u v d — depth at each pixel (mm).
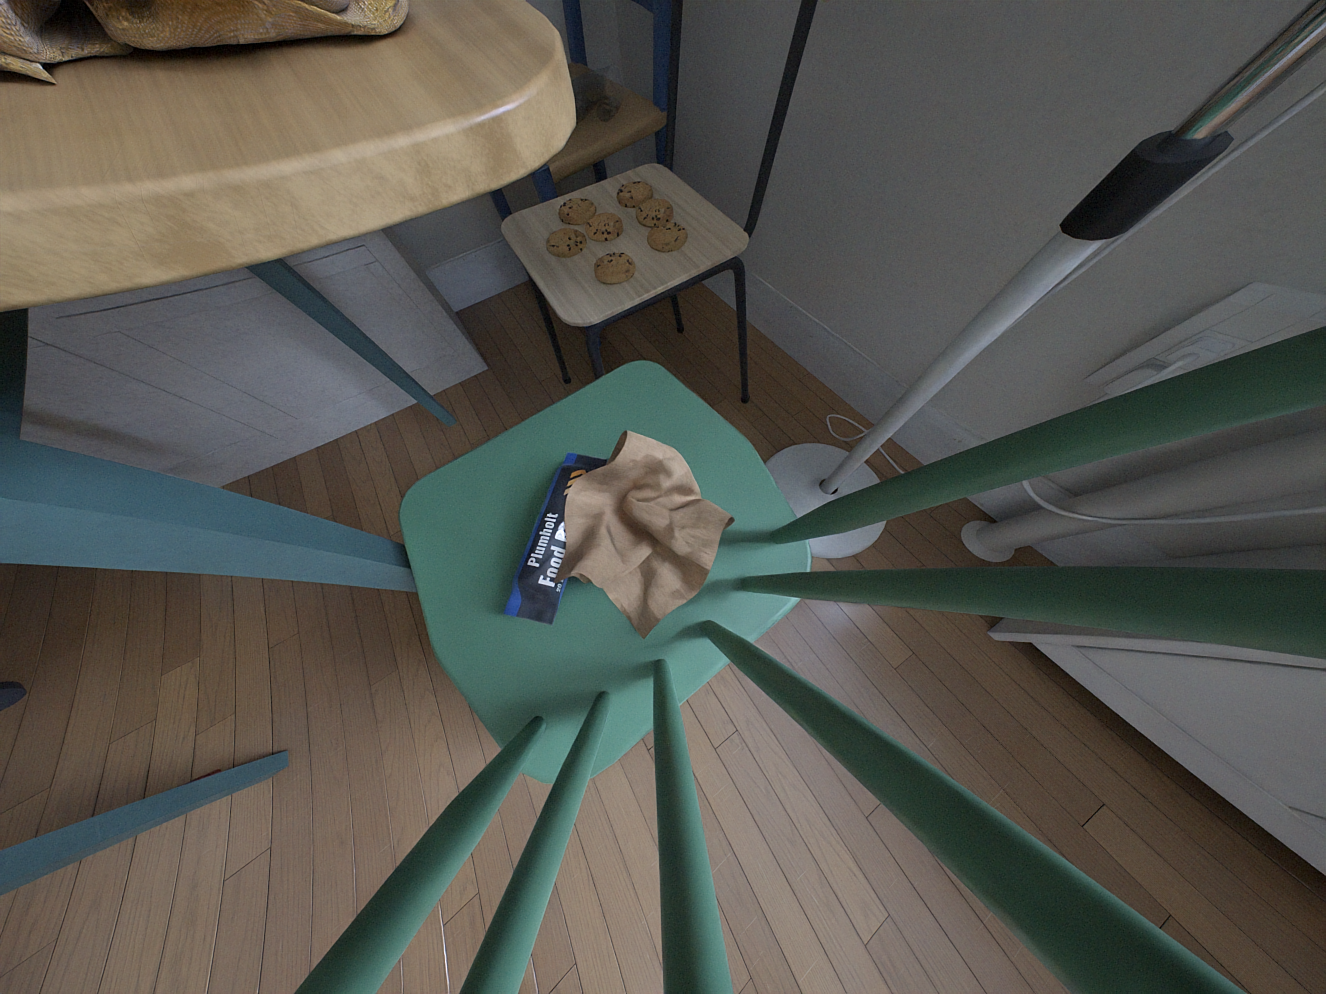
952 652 688
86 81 147
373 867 622
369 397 994
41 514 208
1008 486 731
